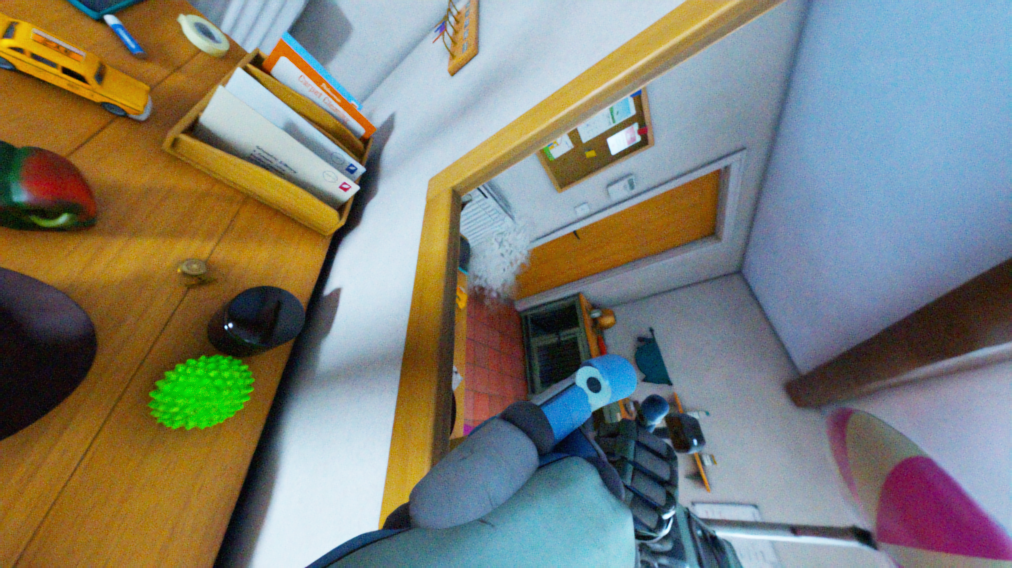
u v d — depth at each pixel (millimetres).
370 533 55
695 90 232
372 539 53
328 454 328
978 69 140
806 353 133
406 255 420
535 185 299
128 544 287
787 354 137
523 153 336
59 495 265
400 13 968
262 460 410
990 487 95
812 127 172
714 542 125
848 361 125
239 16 864
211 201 434
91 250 324
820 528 111
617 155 251
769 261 156
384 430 291
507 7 633
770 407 133
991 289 112
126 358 322
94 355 276
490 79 517
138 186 372
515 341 230
